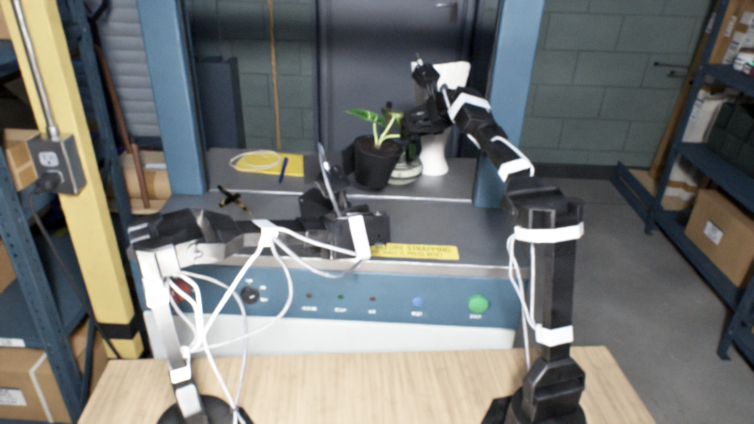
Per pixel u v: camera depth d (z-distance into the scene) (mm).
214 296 1159
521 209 804
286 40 3048
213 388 1011
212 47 3086
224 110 3097
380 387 1023
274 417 955
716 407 1784
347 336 1199
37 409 1476
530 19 1085
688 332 2114
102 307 1268
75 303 1378
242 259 1106
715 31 2267
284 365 1067
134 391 999
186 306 1176
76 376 1352
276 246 1132
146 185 1826
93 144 1452
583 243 2691
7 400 1464
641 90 3098
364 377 1045
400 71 3200
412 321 1169
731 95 2451
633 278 2432
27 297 1196
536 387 851
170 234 660
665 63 3016
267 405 978
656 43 2965
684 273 2478
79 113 1047
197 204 1289
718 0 2745
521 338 2058
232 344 1227
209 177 1366
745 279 2124
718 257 2274
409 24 3063
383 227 832
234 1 2955
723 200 2317
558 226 771
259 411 966
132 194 1847
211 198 1318
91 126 3078
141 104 3219
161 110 1218
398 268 1099
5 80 2837
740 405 1794
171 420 847
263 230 713
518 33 1099
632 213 2989
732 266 2185
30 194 970
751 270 2102
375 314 1163
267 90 3199
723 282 2183
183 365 755
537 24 1089
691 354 2004
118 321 1288
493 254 1126
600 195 3181
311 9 2957
